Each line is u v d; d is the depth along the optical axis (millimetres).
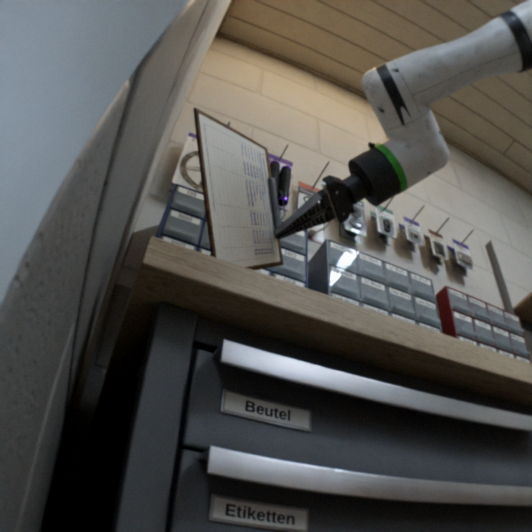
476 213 1936
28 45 142
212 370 435
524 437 555
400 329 508
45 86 132
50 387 214
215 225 610
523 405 601
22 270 94
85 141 124
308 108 1833
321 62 2063
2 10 150
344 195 844
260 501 374
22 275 94
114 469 694
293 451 417
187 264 439
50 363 191
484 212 1985
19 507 176
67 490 690
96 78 144
